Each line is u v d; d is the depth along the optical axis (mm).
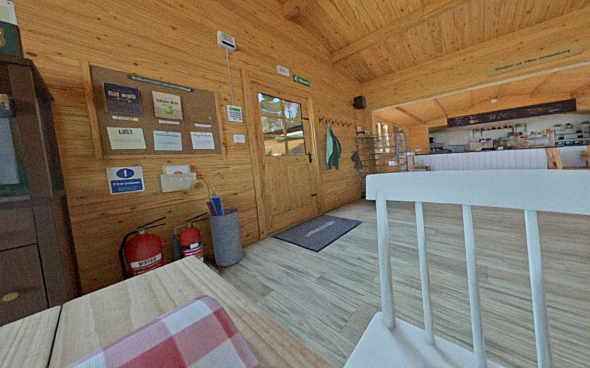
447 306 849
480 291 927
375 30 2349
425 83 2872
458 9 2018
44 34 905
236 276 1176
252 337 140
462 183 356
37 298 604
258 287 1059
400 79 3092
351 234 1717
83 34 998
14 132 760
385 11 2094
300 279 1108
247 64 1731
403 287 988
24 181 772
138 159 1137
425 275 370
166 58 1267
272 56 1957
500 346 663
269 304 926
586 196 266
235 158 1600
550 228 1589
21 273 585
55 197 691
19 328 162
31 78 621
